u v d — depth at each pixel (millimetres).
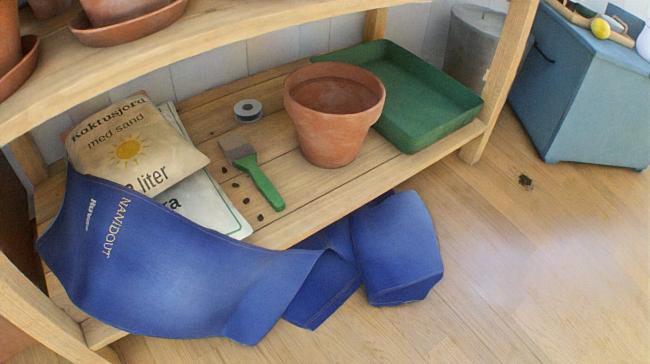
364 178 658
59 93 214
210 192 530
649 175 933
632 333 562
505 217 787
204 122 749
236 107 751
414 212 730
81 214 455
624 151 860
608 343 558
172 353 566
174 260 470
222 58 826
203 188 528
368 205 775
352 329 616
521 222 779
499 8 963
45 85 222
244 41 830
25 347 433
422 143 684
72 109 655
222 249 501
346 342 599
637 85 666
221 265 507
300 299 648
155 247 458
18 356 503
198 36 262
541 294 653
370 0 338
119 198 443
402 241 692
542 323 609
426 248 681
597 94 712
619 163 903
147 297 459
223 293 536
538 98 906
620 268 684
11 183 576
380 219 733
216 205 521
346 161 660
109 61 238
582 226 773
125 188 448
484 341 594
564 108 784
